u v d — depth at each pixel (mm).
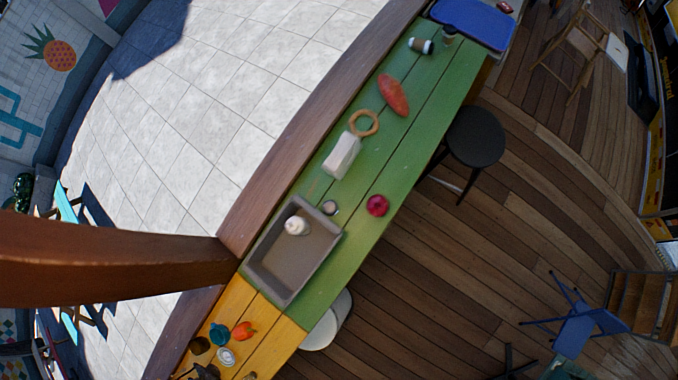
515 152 1734
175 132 2450
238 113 2303
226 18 2681
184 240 778
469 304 1606
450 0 1090
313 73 2220
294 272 950
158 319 2085
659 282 770
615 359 1053
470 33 1009
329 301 909
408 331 1659
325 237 952
